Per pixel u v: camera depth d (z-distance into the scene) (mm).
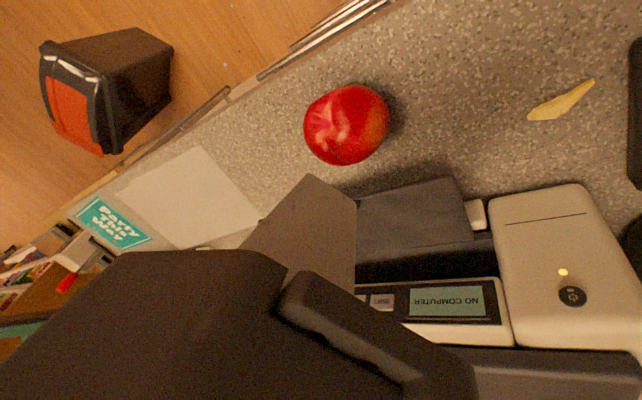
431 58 221
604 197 259
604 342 175
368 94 215
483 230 280
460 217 251
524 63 205
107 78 943
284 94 281
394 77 240
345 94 214
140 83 1171
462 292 232
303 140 314
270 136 323
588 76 198
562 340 186
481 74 219
